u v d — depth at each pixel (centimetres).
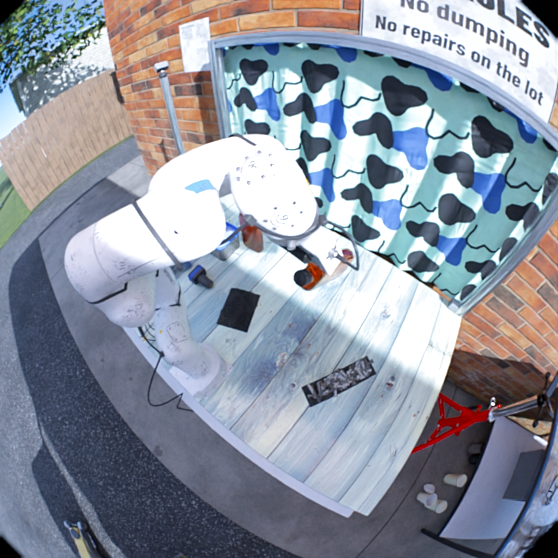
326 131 67.3
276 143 23.2
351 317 74.9
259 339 71.9
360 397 60.4
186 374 58.4
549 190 25.8
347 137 63.2
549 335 48.1
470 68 25.4
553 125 15.2
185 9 47.0
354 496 43.3
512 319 63.5
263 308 77.8
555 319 43.2
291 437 55.2
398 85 41.0
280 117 72.6
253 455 52.6
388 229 79.4
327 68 48.8
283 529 79.9
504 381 83.3
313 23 40.4
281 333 72.8
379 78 43.0
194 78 80.8
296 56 50.5
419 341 68.5
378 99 48.3
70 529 43.8
